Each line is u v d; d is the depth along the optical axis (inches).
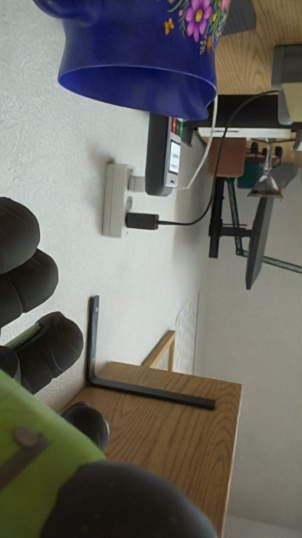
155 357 47.11
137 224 30.15
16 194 19.45
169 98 13.07
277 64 21.84
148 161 17.96
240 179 83.02
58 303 24.60
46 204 22.19
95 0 9.58
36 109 20.48
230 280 97.83
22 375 4.41
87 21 9.82
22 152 19.63
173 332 56.56
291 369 95.43
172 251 55.43
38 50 20.21
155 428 24.76
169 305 56.69
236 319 97.95
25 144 19.82
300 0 16.94
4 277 4.21
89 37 9.85
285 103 24.16
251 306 96.93
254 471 98.74
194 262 75.20
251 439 98.54
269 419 97.25
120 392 28.98
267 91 30.12
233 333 98.30
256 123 34.32
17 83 18.81
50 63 21.37
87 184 27.04
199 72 9.91
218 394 29.78
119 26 9.56
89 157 26.97
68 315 26.08
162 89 12.94
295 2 17.15
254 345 97.23
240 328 97.83
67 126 23.71
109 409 26.58
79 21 9.98
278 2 17.27
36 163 20.89
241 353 98.08
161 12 9.48
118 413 26.17
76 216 25.88
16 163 19.24
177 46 9.63
